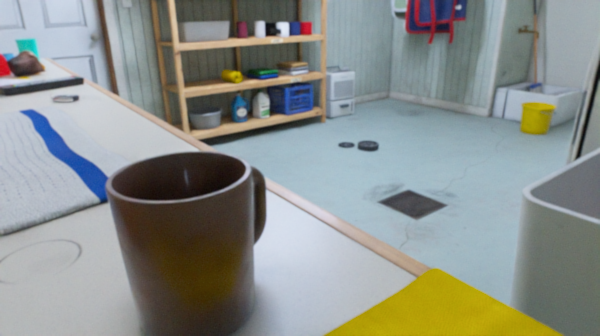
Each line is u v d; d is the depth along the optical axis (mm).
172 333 232
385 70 5108
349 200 2478
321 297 278
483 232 2096
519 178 2743
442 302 268
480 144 3436
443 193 2545
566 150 3255
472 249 1951
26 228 375
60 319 262
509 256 1890
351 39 4629
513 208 2338
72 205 407
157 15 3277
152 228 204
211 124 3504
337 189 2632
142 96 3433
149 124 719
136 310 244
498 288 1676
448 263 1849
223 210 213
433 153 3245
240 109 3657
